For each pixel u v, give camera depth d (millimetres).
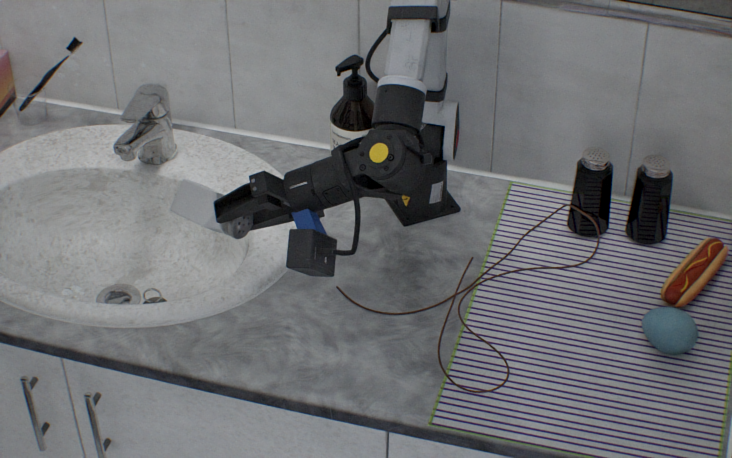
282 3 1878
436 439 1600
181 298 1924
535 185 1941
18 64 2097
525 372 1649
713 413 1587
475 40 1823
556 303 1745
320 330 1713
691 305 1738
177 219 1975
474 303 1748
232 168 1954
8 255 1946
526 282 1778
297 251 1534
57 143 2009
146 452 1838
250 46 1942
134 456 1853
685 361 1658
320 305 1749
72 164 1970
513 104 1872
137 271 1973
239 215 1584
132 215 1998
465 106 1898
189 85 2022
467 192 1930
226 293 1746
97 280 1963
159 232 1992
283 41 1919
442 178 1852
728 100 1761
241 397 1657
